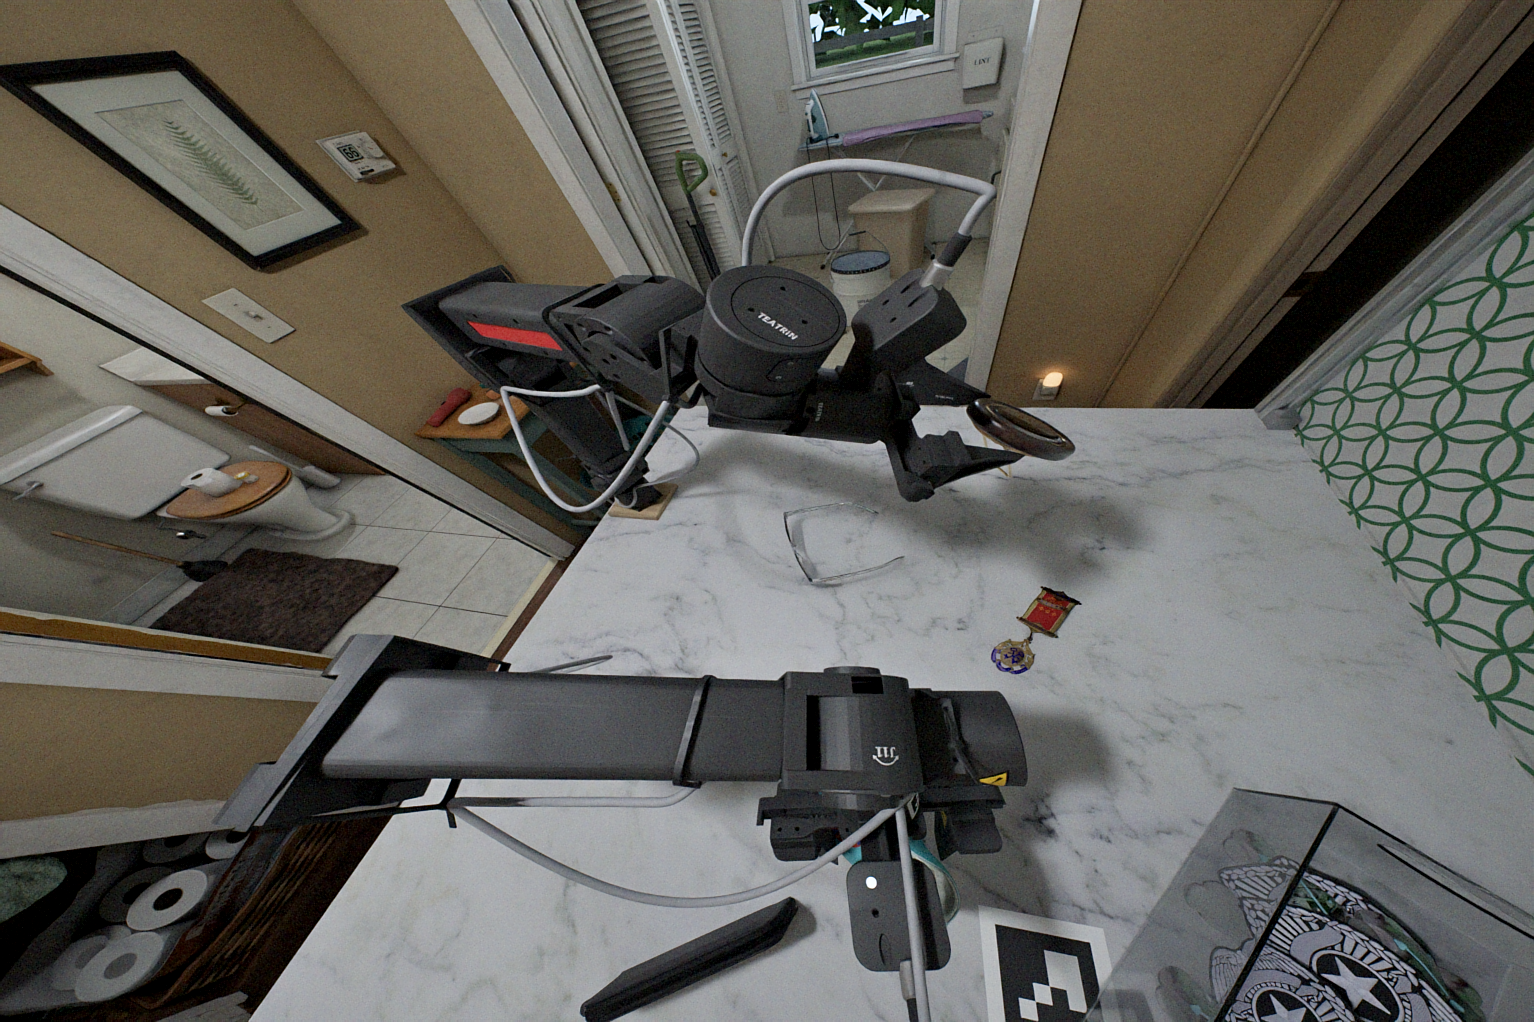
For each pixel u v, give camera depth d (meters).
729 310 0.184
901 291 0.218
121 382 1.869
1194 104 0.833
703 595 0.617
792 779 0.188
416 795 0.230
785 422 0.254
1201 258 1.010
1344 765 0.388
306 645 1.673
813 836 0.307
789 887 0.393
